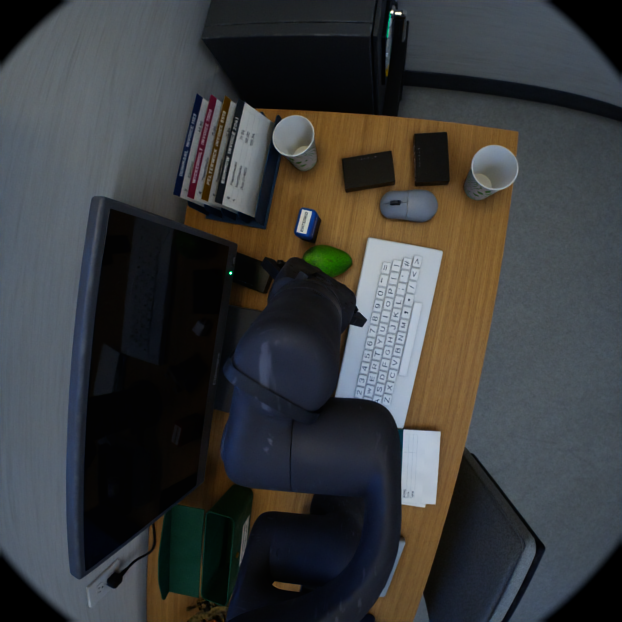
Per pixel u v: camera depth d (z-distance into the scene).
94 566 0.412
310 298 0.279
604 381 1.246
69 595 0.568
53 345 0.510
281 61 0.691
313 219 0.648
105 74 0.499
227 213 0.710
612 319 1.235
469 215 0.660
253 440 0.240
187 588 0.666
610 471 1.240
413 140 0.674
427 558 0.691
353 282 0.710
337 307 0.317
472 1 0.867
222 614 0.767
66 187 0.483
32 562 0.481
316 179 0.720
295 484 0.243
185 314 0.538
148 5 0.538
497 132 0.643
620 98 1.055
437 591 0.760
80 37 0.431
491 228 0.652
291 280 0.351
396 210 0.660
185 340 0.550
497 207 0.649
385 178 0.667
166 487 0.560
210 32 0.635
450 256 0.670
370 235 0.700
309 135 0.665
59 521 0.551
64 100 0.441
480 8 0.886
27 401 0.473
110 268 0.384
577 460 1.271
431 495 0.674
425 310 0.670
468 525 0.709
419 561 0.694
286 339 0.213
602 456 1.248
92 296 0.367
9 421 0.444
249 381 0.221
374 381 0.684
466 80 1.252
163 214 0.731
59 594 0.539
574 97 1.162
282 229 0.738
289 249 0.736
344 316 0.355
